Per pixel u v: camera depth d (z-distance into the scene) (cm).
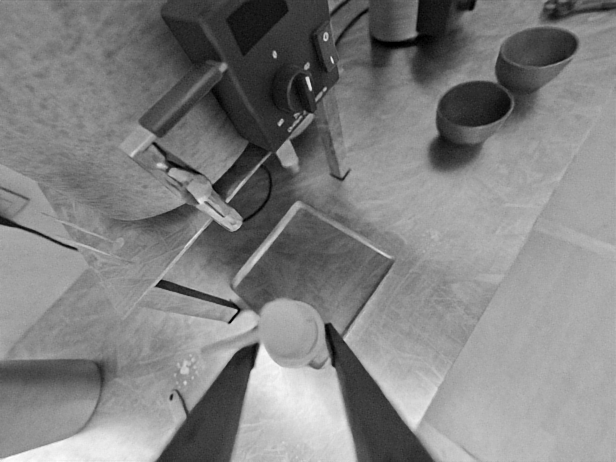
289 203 47.2
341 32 65.5
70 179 20.6
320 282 39.0
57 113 15.9
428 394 29.8
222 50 15.8
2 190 40.3
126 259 25.2
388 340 33.3
